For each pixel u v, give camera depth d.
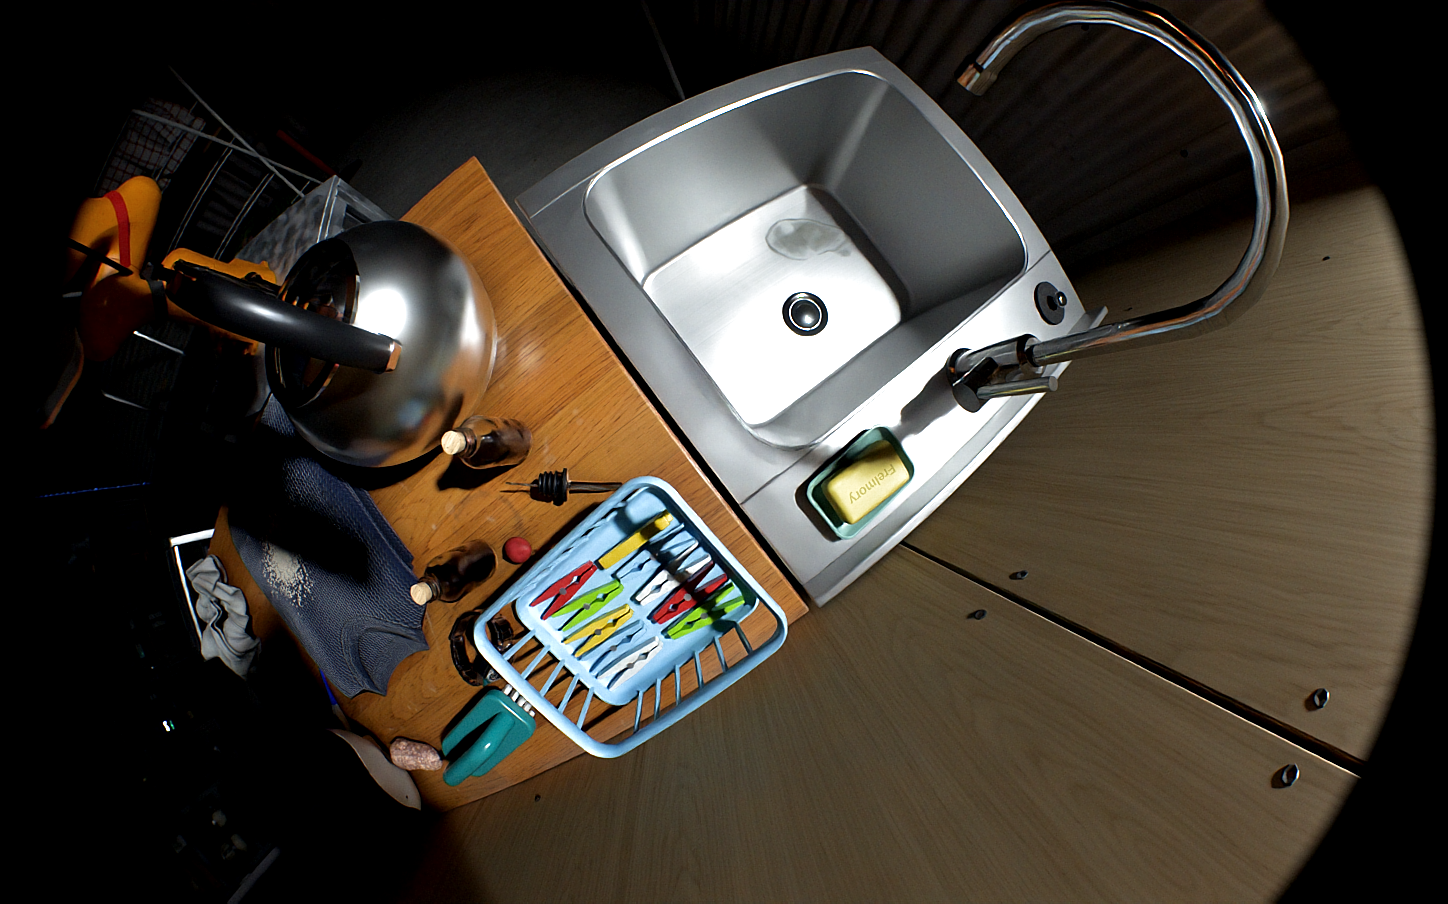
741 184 0.520
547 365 0.311
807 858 0.124
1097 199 0.511
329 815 0.744
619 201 0.396
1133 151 0.345
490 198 0.295
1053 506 0.225
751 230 0.625
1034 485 0.260
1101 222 0.534
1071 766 0.086
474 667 0.314
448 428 0.262
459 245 0.295
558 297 0.309
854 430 0.370
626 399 0.320
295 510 0.240
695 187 0.463
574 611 0.320
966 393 0.311
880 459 0.342
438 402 0.231
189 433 0.868
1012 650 0.162
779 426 0.559
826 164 0.570
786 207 0.629
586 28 1.078
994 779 0.108
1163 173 0.317
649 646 0.316
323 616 0.260
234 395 0.313
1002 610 0.191
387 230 0.176
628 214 0.432
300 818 0.543
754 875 0.126
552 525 0.318
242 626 0.231
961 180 0.403
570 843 0.200
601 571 0.321
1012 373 0.290
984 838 0.086
